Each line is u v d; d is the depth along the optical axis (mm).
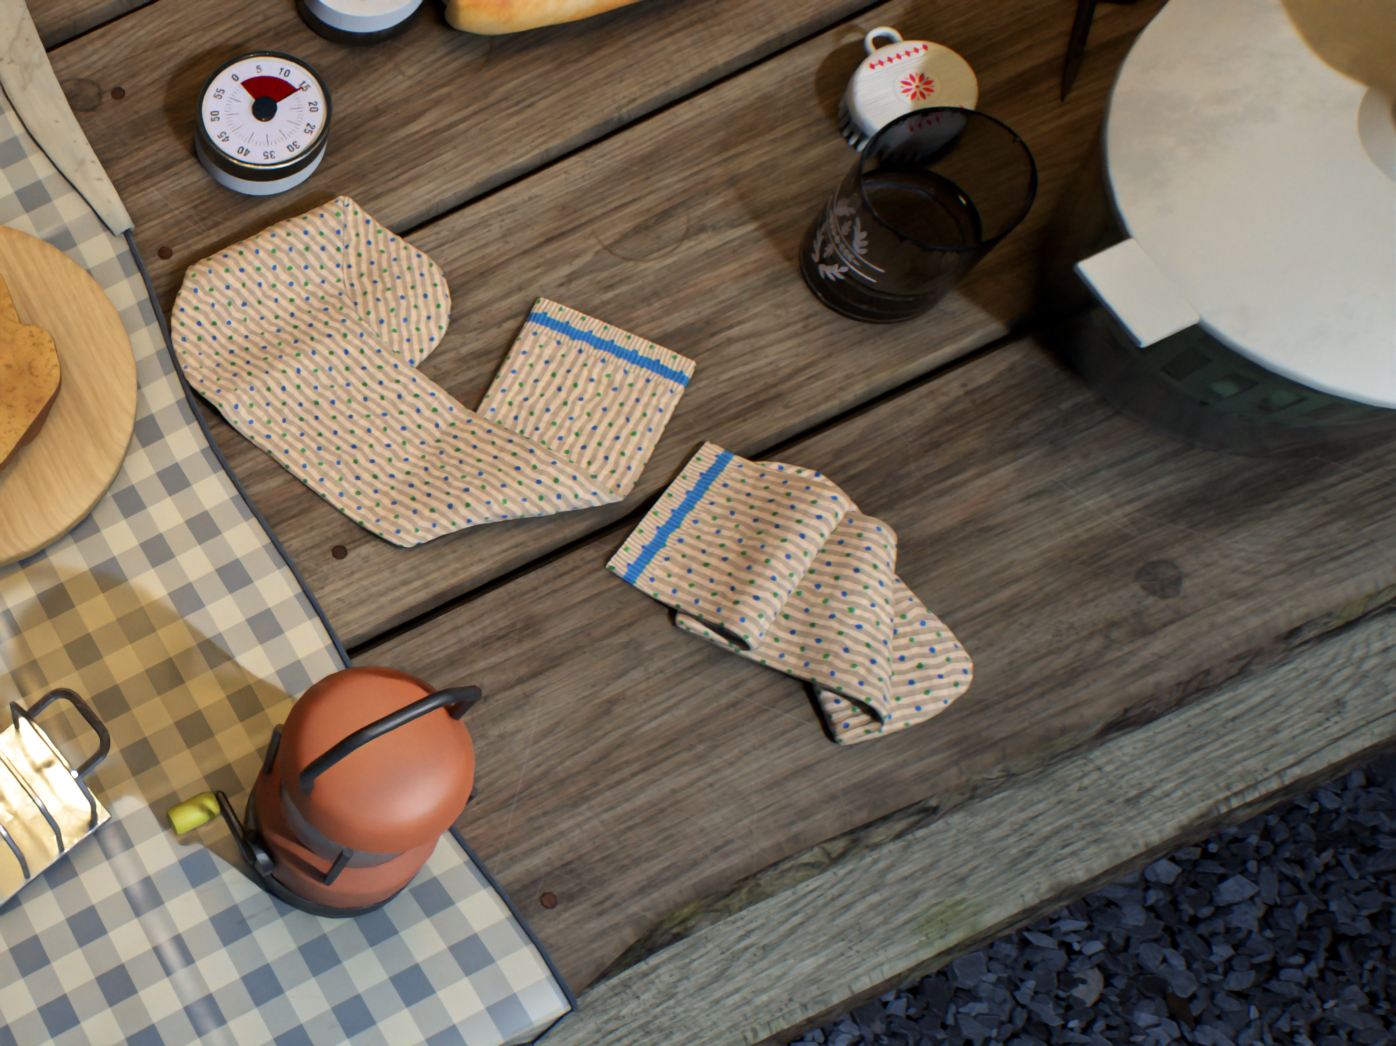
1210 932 1645
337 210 1033
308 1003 915
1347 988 1618
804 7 1090
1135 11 1076
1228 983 1623
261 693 969
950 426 1002
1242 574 968
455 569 988
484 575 989
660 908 927
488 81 1086
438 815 757
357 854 846
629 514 1006
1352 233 862
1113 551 975
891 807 941
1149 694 956
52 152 1080
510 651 971
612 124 1076
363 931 926
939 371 1037
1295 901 1647
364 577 989
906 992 1646
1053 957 1638
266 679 971
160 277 1055
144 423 1023
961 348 1018
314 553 995
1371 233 861
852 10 1094
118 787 956
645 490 998
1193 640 958
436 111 1081
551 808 943
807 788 941
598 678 965
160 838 946
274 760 842
